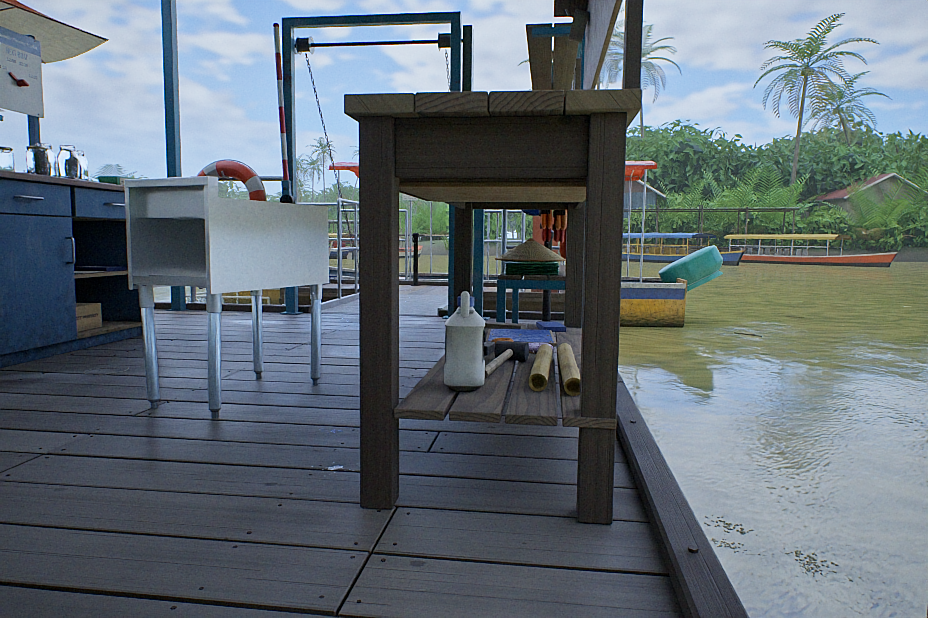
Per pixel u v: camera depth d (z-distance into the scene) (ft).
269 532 4.206
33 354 9.808
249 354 10.570
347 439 6.176
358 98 4.235
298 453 5.743
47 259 9.855
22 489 4.863
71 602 3.382
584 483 4.361
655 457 5.260
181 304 16.653
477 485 5.052
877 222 137.269
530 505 4.682
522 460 5.627
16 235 9.269
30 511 4.480
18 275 9.322
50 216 9.988
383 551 3.987
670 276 28.130
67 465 5.402
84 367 9.358
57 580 3.586
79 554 3.881
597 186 4.159
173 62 16.037
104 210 11.091
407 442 6.109
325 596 3.453
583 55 9.015
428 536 4.186
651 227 147.564
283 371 9.279
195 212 6.711
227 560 3.826
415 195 5.739
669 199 156.577
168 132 16.192
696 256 27.826
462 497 4.814
